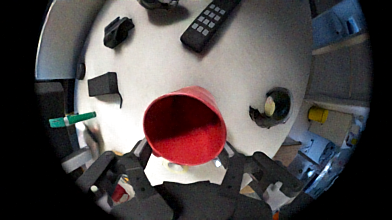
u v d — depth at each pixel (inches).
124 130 6.85
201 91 4.73
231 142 6.59
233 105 6.83
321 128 31.01
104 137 6.80
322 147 38.17
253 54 7.07
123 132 6.84
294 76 6.82
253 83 6.91
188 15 7.45
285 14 7.29
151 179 6.30
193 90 4.23
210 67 7.08
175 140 4.53
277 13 7.31
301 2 7.42
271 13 7.31
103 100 7.14
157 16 7.55
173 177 6.35
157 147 3.27
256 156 2.42
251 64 7.02
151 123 3.70
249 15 7.33
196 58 7.16
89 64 7.55
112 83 6.52
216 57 7.12
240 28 7.25
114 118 6.97
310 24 7.15
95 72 7.41
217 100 6.90
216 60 7.11
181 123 6.66
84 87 7.36
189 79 7.06
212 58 7.13
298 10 7.32
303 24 7.17
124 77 7.23
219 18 6.52
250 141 6.54
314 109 39.66
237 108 6.81
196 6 7.50
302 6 7.36
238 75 6.99
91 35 7.89
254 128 6.63
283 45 7.05
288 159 12.68
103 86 6.15
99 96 7.18
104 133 6.84
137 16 7.66
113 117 6.97
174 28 7.39
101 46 7.62
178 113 6.75
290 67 6.89
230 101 6.86
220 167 6.39
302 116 44.29
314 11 41.66
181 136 5.15
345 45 16.15
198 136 5.34
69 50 5.62
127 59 7.34
